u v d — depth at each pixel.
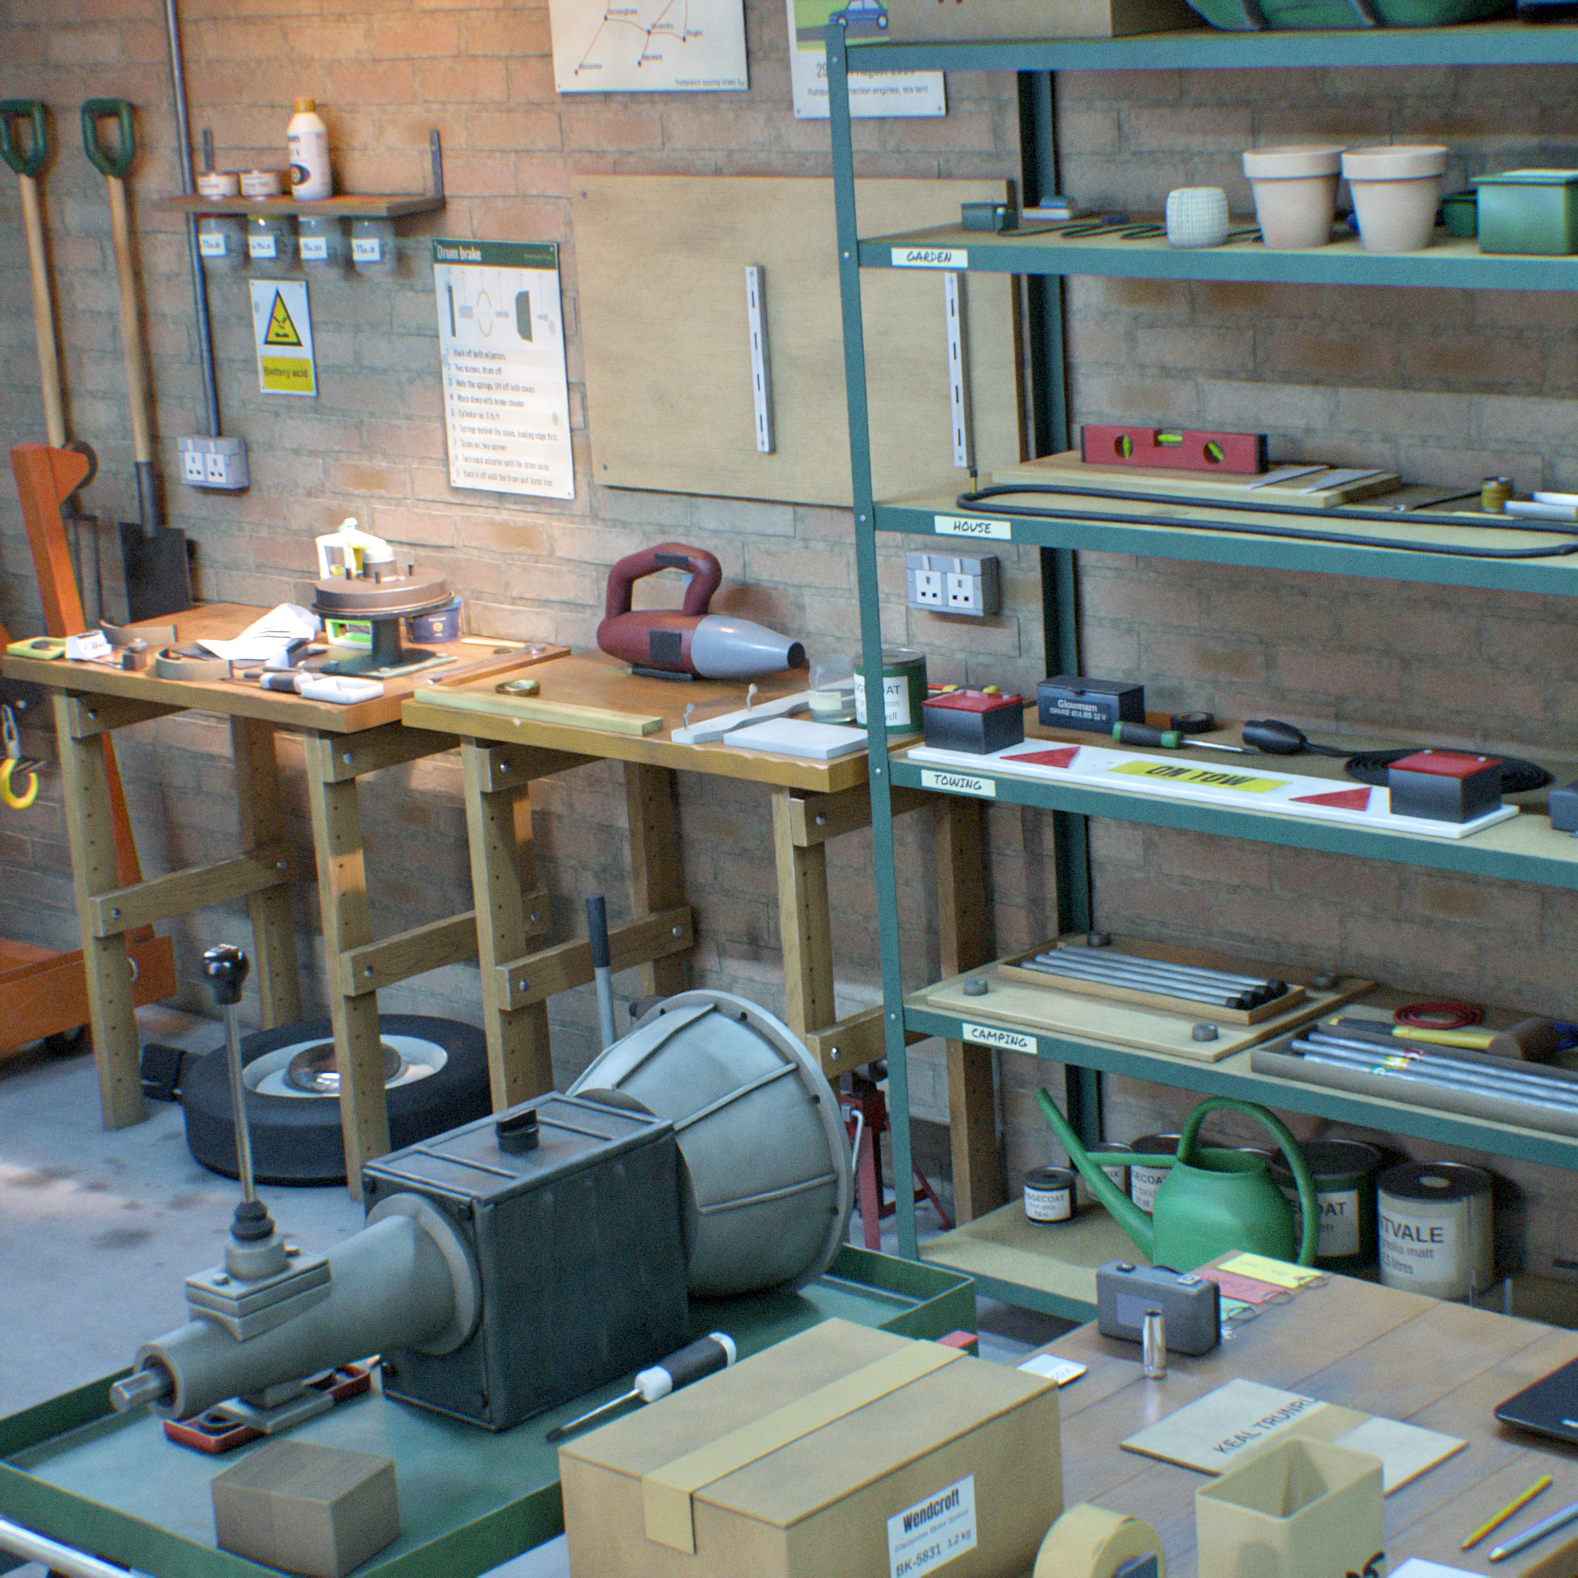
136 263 6.823
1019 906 5.708
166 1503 3.139
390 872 6.722
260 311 6.604
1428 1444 3.135
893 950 5.290
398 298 6.359
